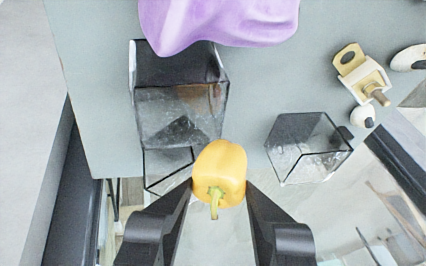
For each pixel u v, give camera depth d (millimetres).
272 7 168
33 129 369
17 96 408
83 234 338
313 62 296
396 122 702
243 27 173
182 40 150
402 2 259
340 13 255
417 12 272
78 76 252
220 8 152
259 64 283
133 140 338
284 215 146
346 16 259
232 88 303
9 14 578
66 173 395
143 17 174
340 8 251
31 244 282
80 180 391
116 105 288
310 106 356
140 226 125
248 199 183
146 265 113
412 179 574
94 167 366
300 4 239
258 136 386
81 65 243
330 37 274
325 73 314
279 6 170
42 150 347
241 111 336
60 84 446
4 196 295
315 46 280
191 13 137
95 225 376
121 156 359
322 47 283
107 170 377
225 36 182
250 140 390
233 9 159
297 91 328
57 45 225
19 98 406
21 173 319
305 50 281
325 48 284
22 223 279
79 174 397
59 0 199
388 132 634
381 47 299
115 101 284
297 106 351
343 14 256
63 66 241
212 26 167
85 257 325
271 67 290
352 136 391
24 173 319
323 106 362
